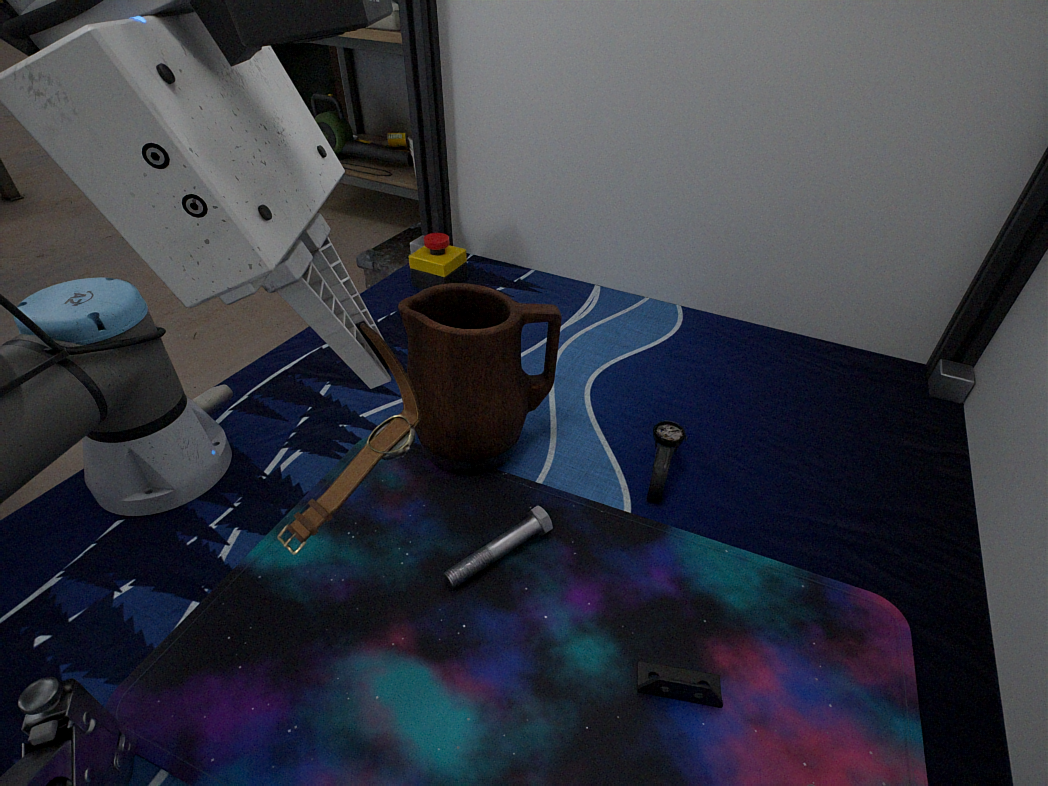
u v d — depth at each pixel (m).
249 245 0.219
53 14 0.198
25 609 0.505
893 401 0.753
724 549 0.562
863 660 0.480
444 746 0.423
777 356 0.828
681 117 0.787
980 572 0.553
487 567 0.541
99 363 0.491
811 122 0.724
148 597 0.515
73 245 2.861
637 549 0.560
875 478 0.645
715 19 0.712
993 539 0.555
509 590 0.522
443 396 0.565
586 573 0.538
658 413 0.724
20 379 0.432
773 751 0.426
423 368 0.563
